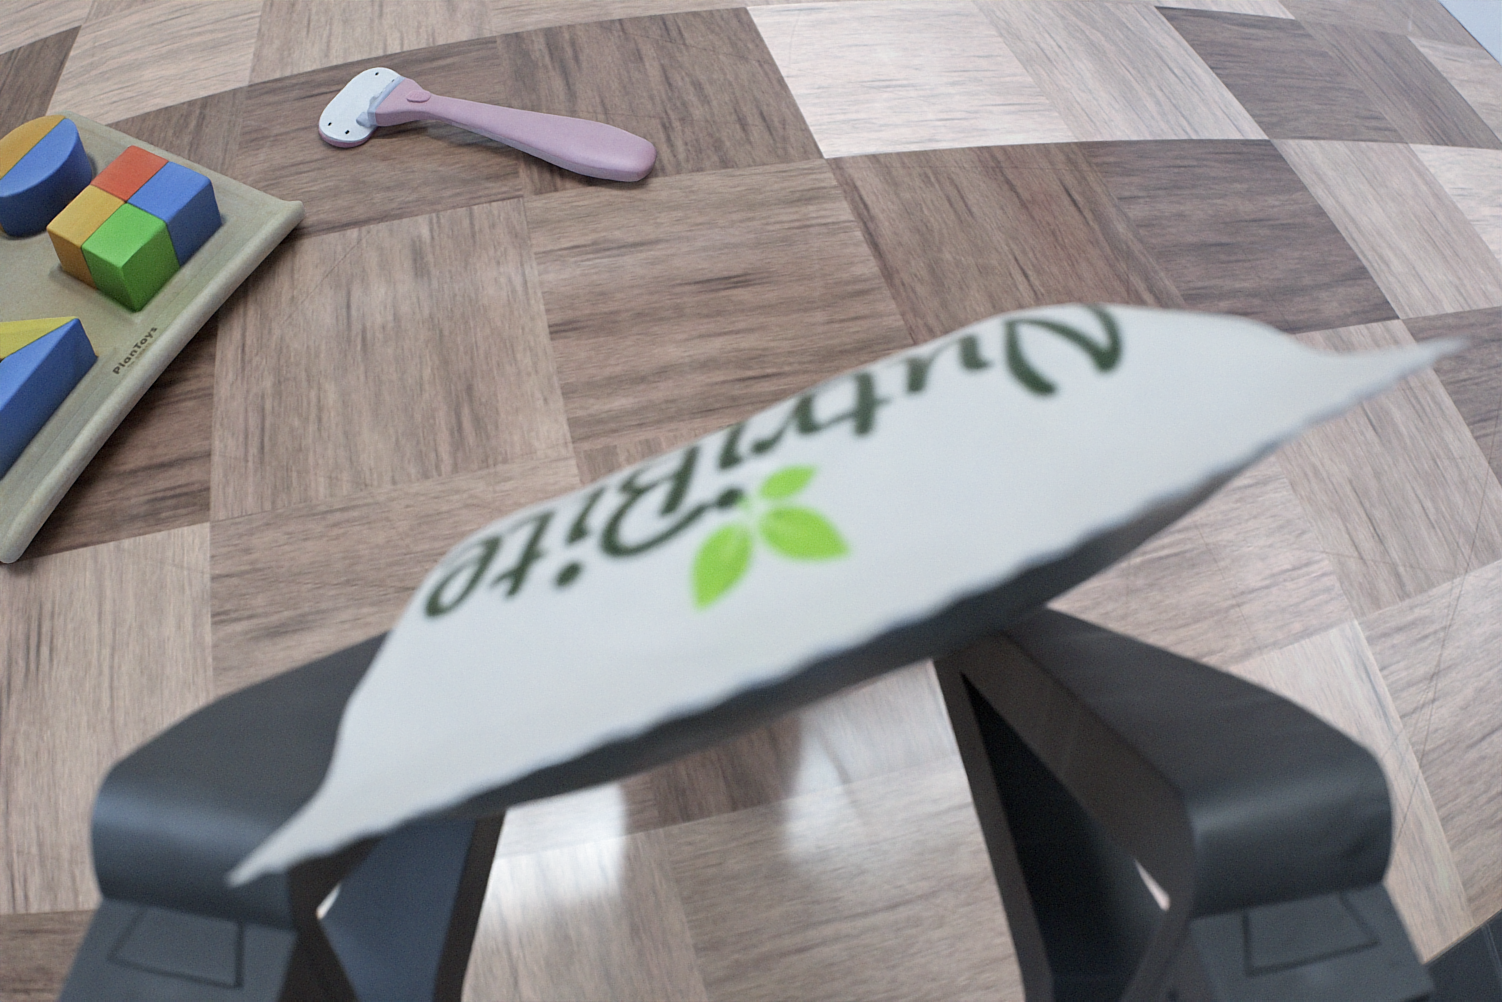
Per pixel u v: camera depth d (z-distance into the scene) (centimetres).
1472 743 28.7
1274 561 32.2
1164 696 9.0
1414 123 49.2
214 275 34.3
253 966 6.6
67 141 34.0
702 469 7.7
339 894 10.5
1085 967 9.8
